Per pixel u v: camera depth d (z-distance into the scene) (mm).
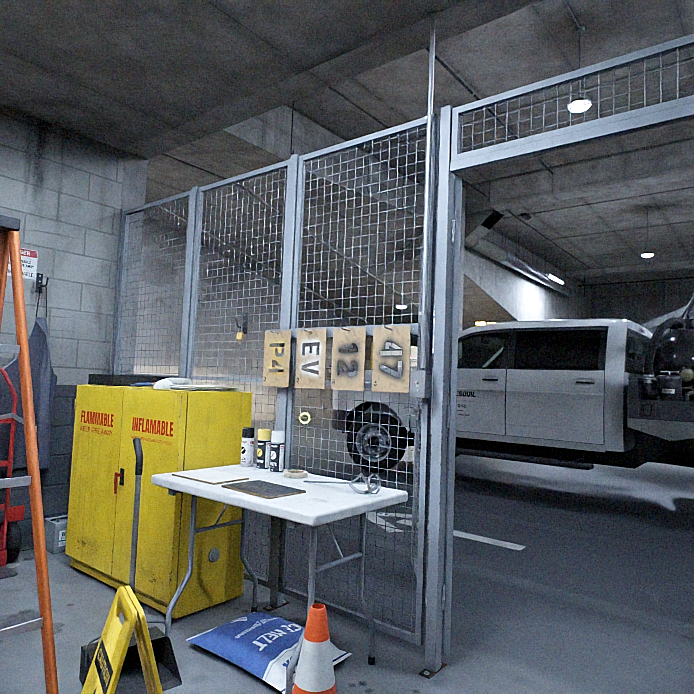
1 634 1769
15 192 3577
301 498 2104
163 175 10144
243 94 3275
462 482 6805
